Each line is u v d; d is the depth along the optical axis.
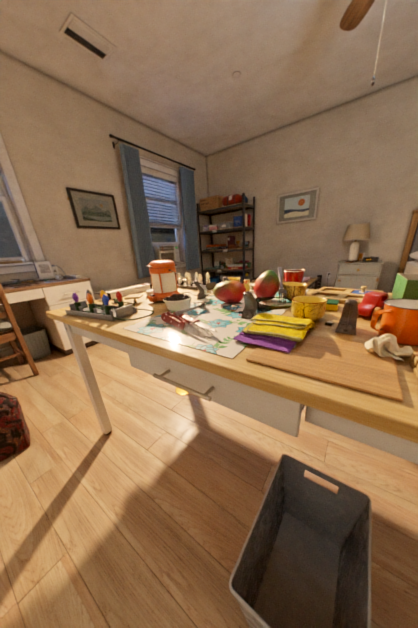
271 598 0.554
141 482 0.859
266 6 1.547
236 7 1.541
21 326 2.147
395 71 2.239
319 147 2.998
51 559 0.655
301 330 0.428
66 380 1.618
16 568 0.641
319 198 3.200
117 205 2.751
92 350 2.106
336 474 0.839
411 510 0.714
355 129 2.733
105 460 0.962
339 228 3.185
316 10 1.597
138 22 1.596
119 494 0.821
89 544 0.684
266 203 3.650
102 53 1.819
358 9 1.296
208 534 0.688
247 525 0.704
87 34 1.651
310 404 0.293
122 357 1.919
